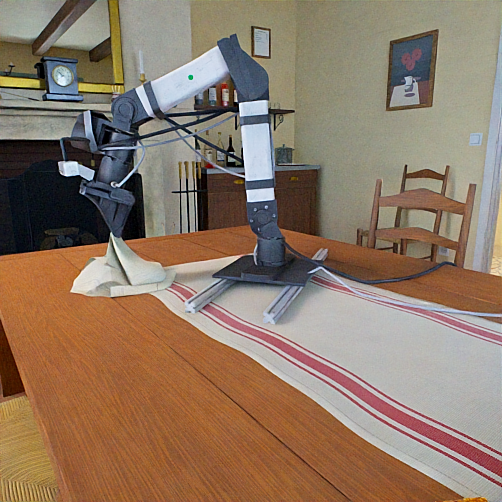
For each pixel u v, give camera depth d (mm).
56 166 3186
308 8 4053
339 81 3867
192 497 355
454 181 3118
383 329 682
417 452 403
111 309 786
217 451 410
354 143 3825
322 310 766
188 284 926
